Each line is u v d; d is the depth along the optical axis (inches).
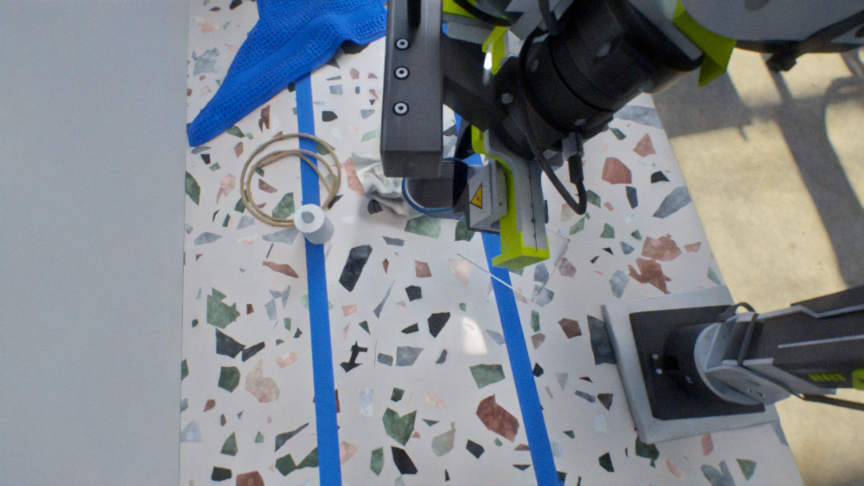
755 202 57.20
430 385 20.48
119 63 19.62
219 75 26.42
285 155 24.57
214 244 22.87
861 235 55.58
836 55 64.81
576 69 6.89
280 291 22.02
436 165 6.99
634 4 5.80
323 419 20.03
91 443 14.67
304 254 22.65
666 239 22.74
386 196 22.95
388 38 7.35
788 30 4.54
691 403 18.91
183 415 20.15
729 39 5.69
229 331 21.39
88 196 16.34
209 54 26.94
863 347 9.89
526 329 21.29
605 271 22.21
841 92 62.67
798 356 11.82
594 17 6.11
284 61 26.22
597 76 6.74
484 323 21.40
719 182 58.19
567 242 22.73
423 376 20.62
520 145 8.92
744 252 54.98
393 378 20.60
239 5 28.21
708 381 16.71
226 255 22.67
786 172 58.58
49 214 14.39
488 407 20.14
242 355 21.01
